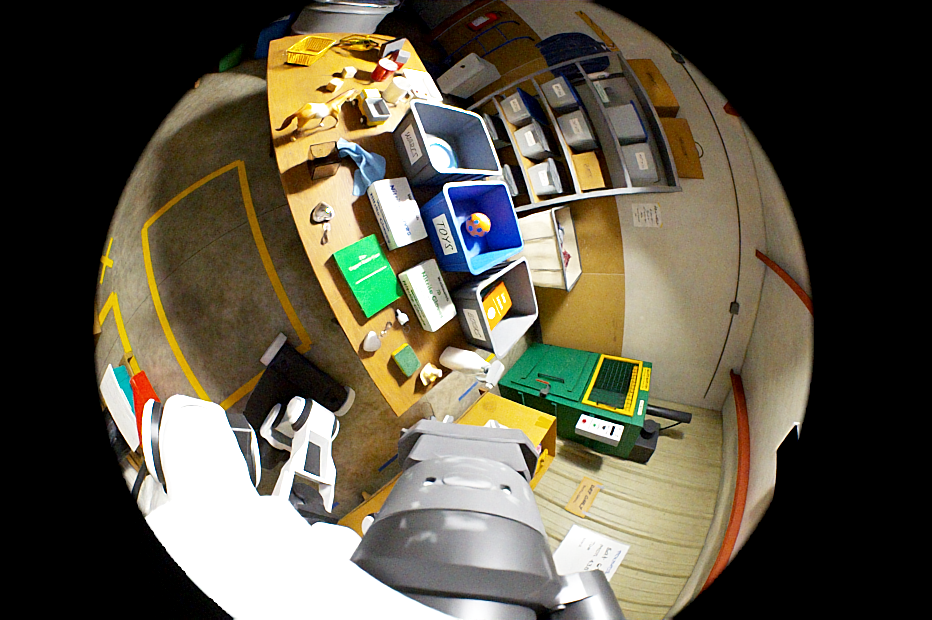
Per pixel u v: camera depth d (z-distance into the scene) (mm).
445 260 711
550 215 1422
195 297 580
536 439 1446
